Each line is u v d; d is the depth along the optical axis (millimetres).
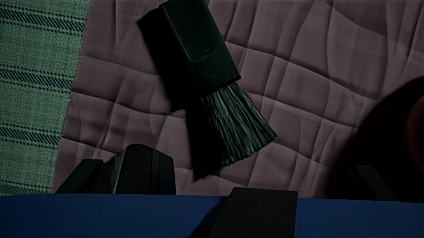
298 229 100
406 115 338
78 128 346
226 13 344
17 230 99
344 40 351
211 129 342
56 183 350
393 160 364
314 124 357
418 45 355
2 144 347
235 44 347
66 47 341
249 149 338
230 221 96
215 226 93
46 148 348
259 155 357
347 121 358
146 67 344
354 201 115
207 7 332
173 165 335
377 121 359
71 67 342
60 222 102
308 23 348
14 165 348
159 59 344
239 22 345
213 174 356
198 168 355
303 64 351
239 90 340
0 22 339
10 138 346
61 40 340
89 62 342
